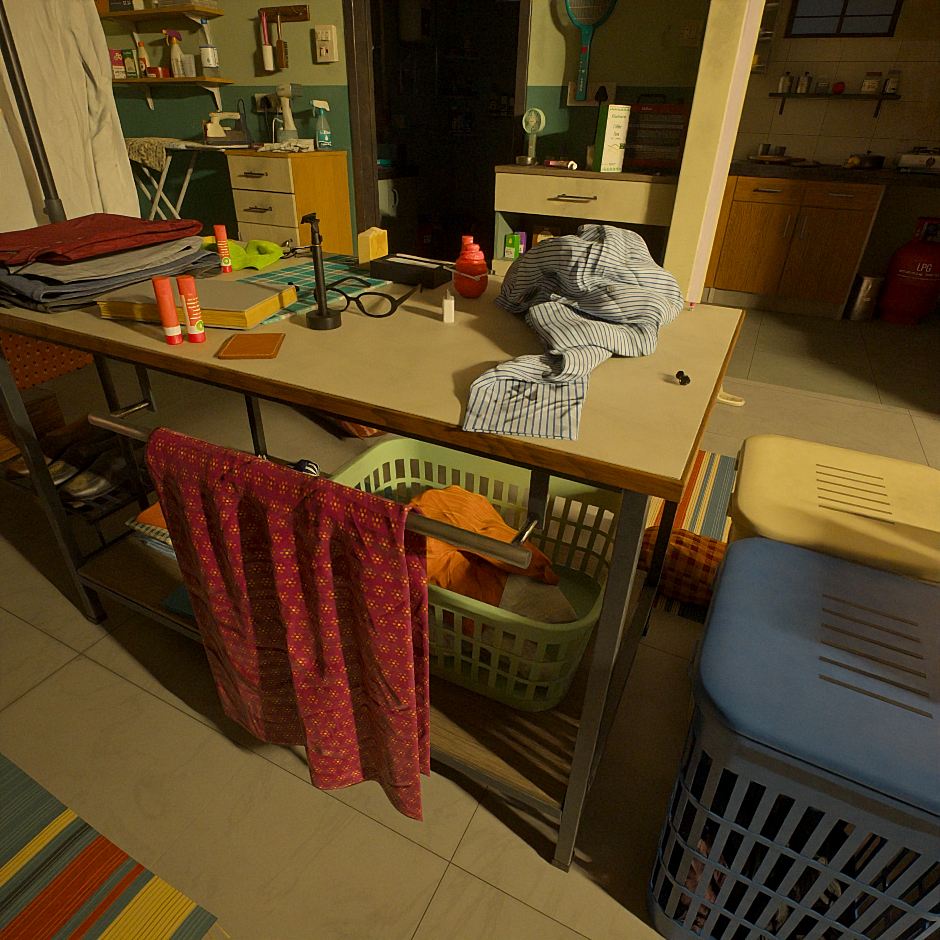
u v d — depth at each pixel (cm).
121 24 322.1
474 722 95.5
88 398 237.9
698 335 86.5
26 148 119.7
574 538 121.3
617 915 86.3
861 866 85.3
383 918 85.3
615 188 226.4
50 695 116.4
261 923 84.3
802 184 341.8
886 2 343.1
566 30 238.8
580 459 53.8
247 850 92.7
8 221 120.1
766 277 371.4
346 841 94.4
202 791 100.7
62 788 100.3
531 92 254.9
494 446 57.5
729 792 101.0
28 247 93.6
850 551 79.7
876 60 346.5
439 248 537.1
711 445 216.4
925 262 342.3
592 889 89.3
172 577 123.4
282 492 66.1
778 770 58.0
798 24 365.0
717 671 60.6
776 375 280.4
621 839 95.7
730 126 213.6
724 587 72.0
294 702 90.1
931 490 93.0
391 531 60.9
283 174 276.5
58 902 85.2
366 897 87.6
